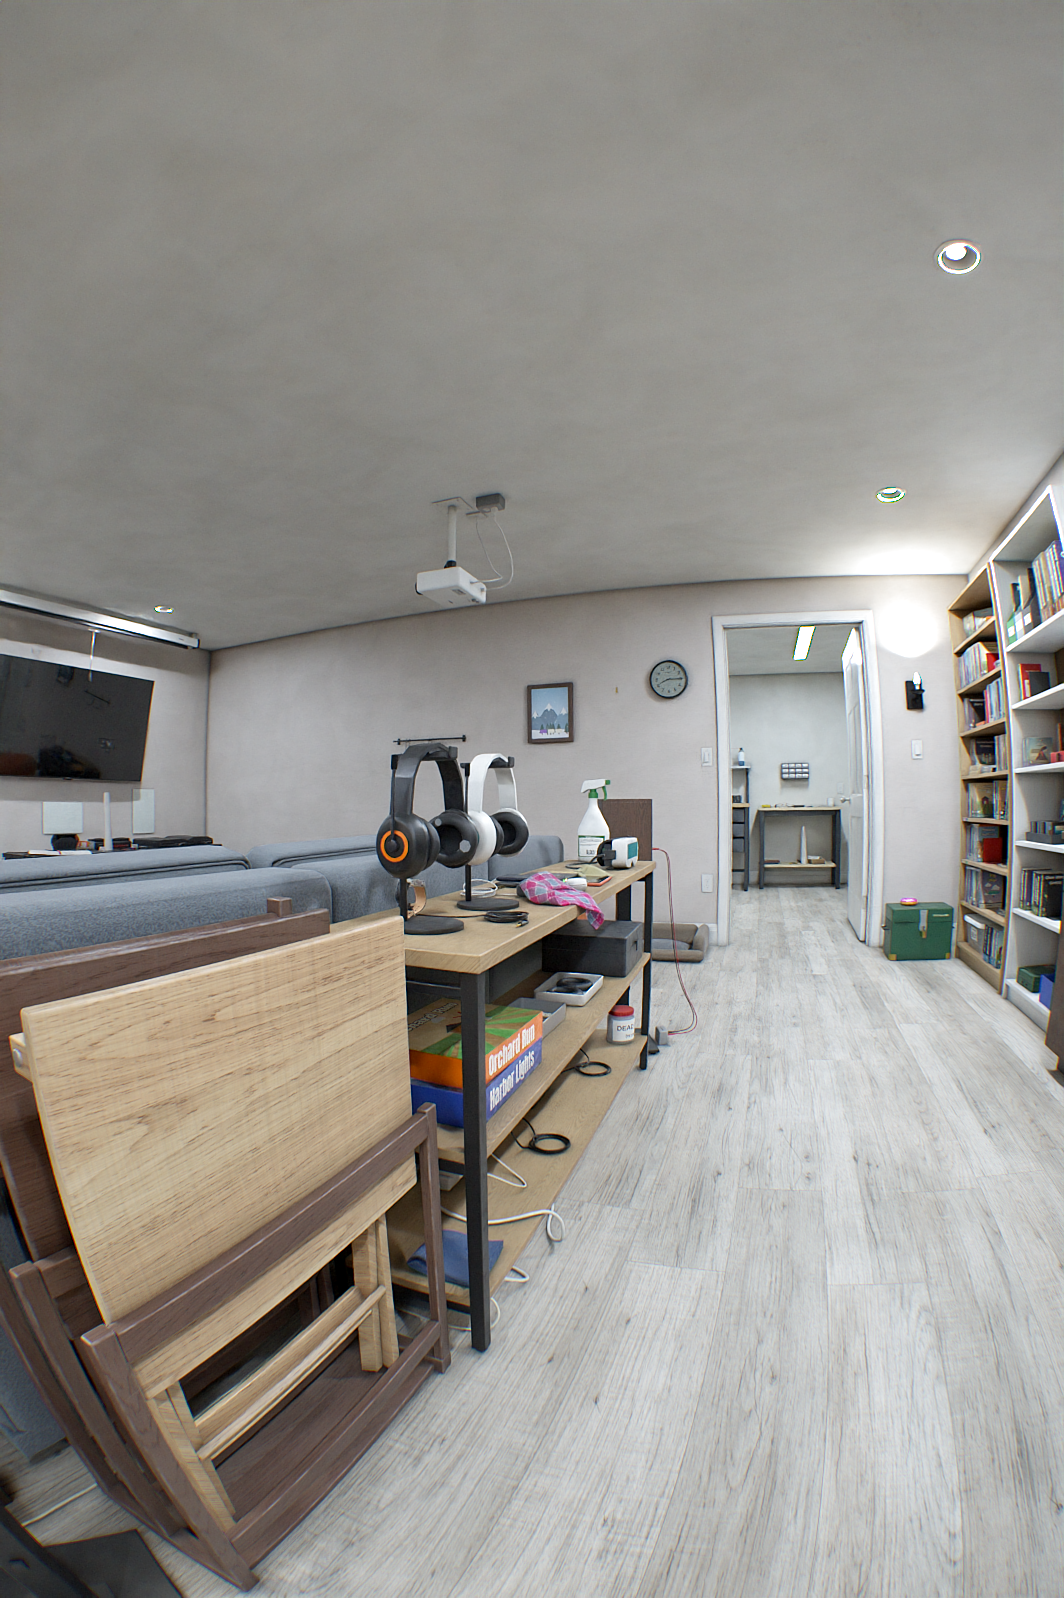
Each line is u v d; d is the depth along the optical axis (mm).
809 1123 1540
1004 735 2453
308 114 812
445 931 935
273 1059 535
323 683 5140
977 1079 1585
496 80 764
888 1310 751
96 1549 239
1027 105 457
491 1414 650
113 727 4498
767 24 525
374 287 1449
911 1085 1654
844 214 1027
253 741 5419
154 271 1218
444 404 2097
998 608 2330
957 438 1940
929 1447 415
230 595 4137
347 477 2628
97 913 643
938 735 3442
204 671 5608
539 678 4444
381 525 3176
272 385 1882
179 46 533
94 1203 334
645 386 1958
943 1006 2319
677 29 588
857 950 3504
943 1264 826
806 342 1594
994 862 2772
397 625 4888
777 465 2429
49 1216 379
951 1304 708
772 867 6850
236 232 1149
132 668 4824
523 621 4498
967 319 1274
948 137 664
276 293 1420
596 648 4296
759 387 1886
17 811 3817
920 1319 700
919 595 3484
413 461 2521
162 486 2498
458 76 750
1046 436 1729
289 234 1194
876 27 441
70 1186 320
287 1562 327
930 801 3455
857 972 3032
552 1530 420
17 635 3772
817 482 2531
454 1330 851
